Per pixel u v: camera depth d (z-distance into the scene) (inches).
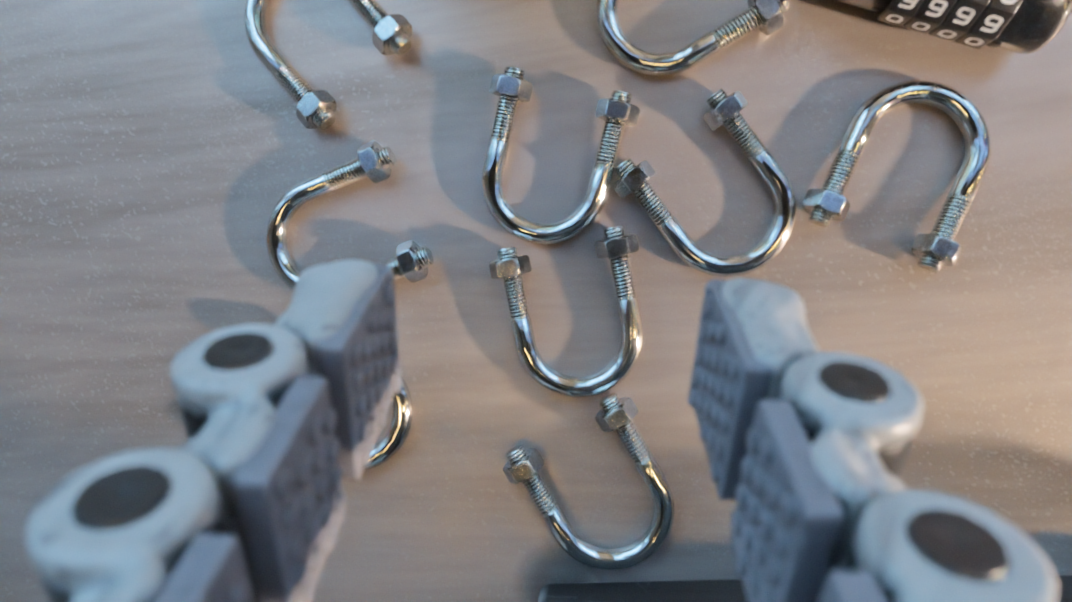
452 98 9.51
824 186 8.82
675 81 9.20
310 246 9.80
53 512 2.55
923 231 8.95
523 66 9.39
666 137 9.24
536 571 9.64
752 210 9.16
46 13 10.06
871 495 2.79
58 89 10.09
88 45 10.01
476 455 9.67
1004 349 8.91
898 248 8.99
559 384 9.24
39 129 10.14
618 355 9.20
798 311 3.99
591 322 9.43
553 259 9.45
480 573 9.73
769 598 3.01
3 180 10.23
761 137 9.11
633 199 9.31
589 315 9.43
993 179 8.84
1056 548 8.94
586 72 9.31
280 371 3.33
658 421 9.39
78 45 10.03
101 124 10.04
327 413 3.34
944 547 2.48
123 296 10.11
